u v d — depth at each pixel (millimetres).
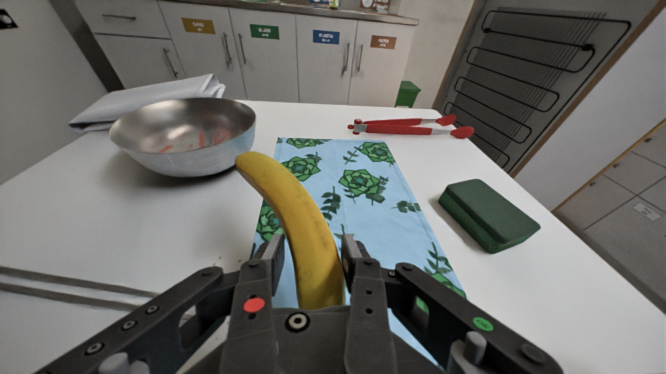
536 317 194
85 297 172
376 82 1594
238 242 226
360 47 1426
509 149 770
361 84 1594
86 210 240
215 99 340
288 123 446
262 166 160
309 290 117
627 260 970
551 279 224
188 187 281
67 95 1183
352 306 66
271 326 57
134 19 1195
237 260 211
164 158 224
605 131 668
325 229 137
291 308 73
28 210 234
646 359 176
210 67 1426
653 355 178
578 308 203
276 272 113
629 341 185
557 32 607
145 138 293
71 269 191
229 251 217
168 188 277
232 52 1379
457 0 1662
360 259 106
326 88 1590
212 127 356
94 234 219
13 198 244
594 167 823
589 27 545
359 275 92
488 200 263
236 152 270
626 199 973
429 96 2182
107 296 178
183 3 1197
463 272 221
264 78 1504
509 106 735
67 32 1184
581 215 1134
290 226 137
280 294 189
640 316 202
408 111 555
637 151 939
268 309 63
